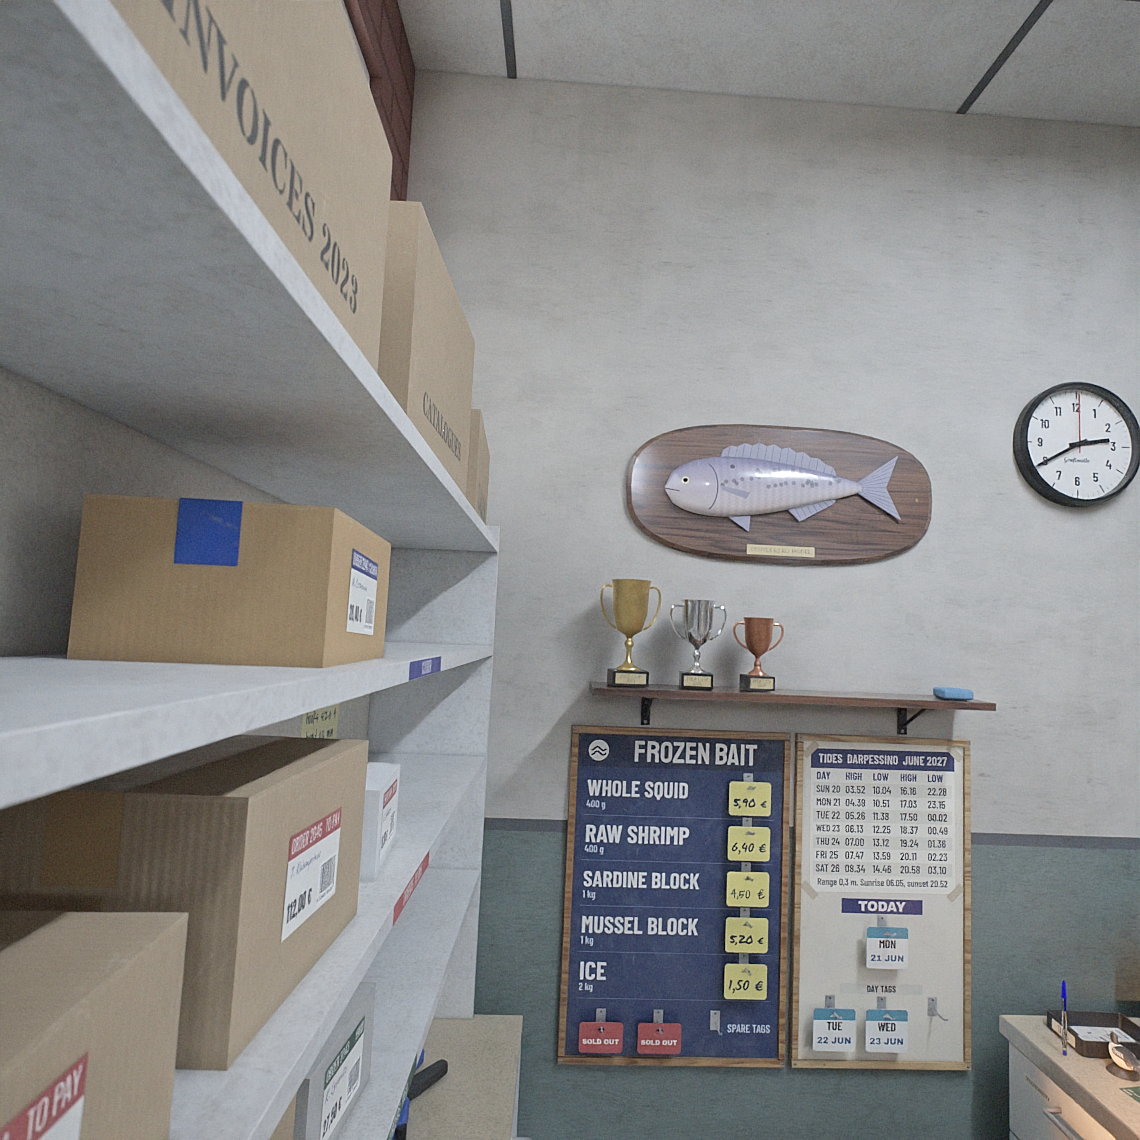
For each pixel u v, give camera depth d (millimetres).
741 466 1789
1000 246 1926
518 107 1888
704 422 1845
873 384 1876
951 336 1898
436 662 931
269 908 516
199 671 489
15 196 320
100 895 470
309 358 502
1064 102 1899
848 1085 1731
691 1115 1707
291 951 559
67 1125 305
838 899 1757
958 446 1875
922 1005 1747
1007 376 1897
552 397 1830
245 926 479
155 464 755
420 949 1215
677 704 1783
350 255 545
